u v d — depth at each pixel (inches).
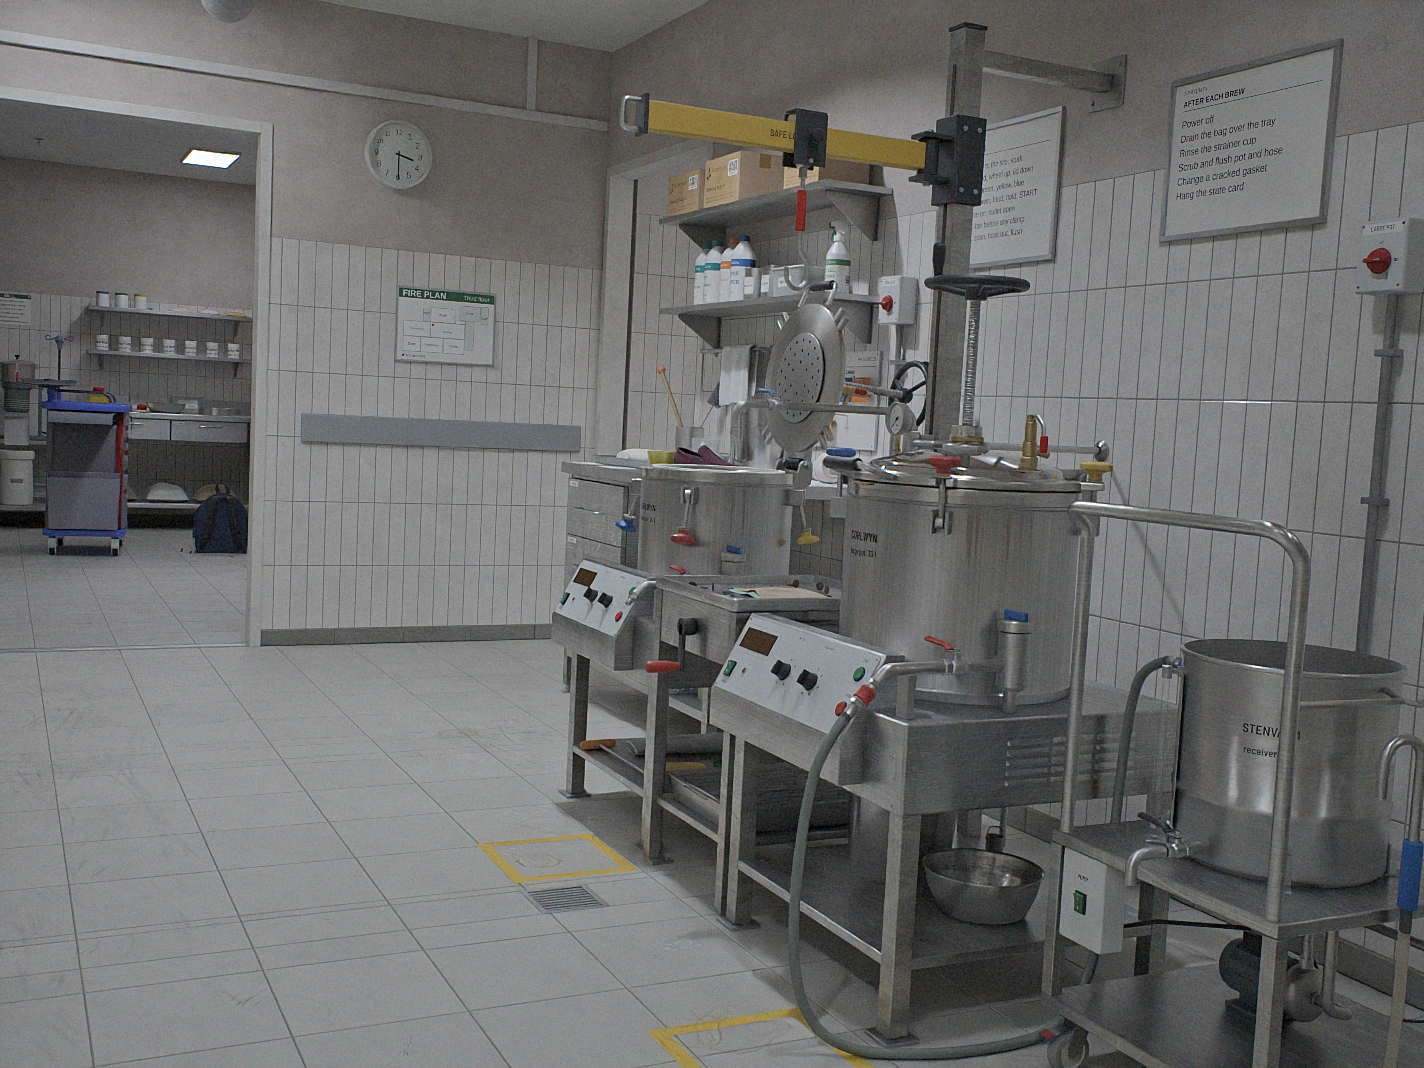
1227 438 126.03
